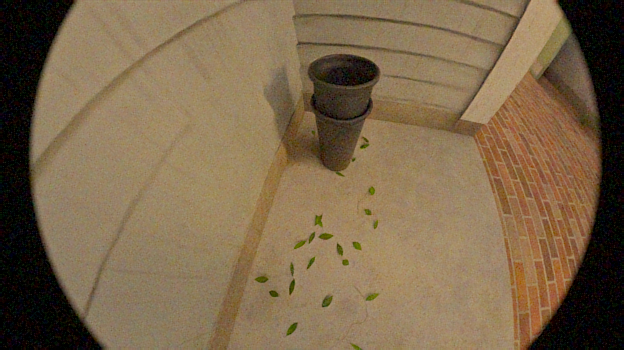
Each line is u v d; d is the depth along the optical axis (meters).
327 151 0.656
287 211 0.678
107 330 0.115
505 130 0.875
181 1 0.184
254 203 0.557
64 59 0.081
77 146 0.111
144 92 0.178
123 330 0.134
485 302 0.419
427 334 0.400
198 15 0.218
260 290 0.515
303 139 0.888
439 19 0.491
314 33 0.649
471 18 0.449
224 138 0.354
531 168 0.705
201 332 0.297
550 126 0.890
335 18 0.591
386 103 0.847
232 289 0.438
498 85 0.585
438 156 0.791
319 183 0.743
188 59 0.233
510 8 0.365
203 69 0.265
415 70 0.675
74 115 0.099
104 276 0.132
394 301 0.475
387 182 0.729
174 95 0.221
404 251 0.566
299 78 0.821
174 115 0.226
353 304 0.482
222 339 0.377
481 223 0.586
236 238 0.448
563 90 1.149
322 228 0.634
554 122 0.916
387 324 0.436
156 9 0.155
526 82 1.261
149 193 0.205
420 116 0.857
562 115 0.970
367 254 0.571
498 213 0.598
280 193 0.723
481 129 0.885
